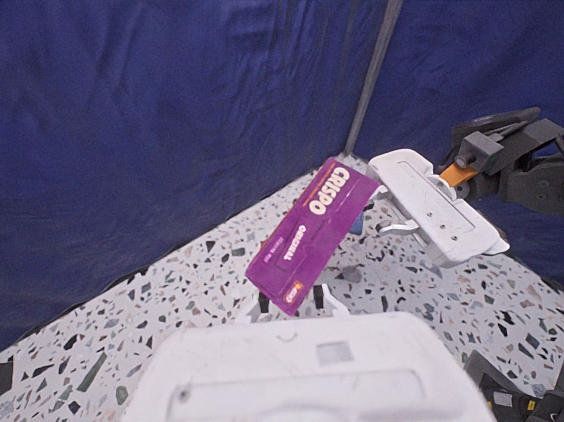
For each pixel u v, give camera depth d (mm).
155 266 614
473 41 454
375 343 120
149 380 110
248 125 512
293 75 497
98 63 277
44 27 234
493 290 562
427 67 539
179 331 140
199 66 349
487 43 438
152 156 410
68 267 466
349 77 632
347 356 114
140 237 530
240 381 107
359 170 873
